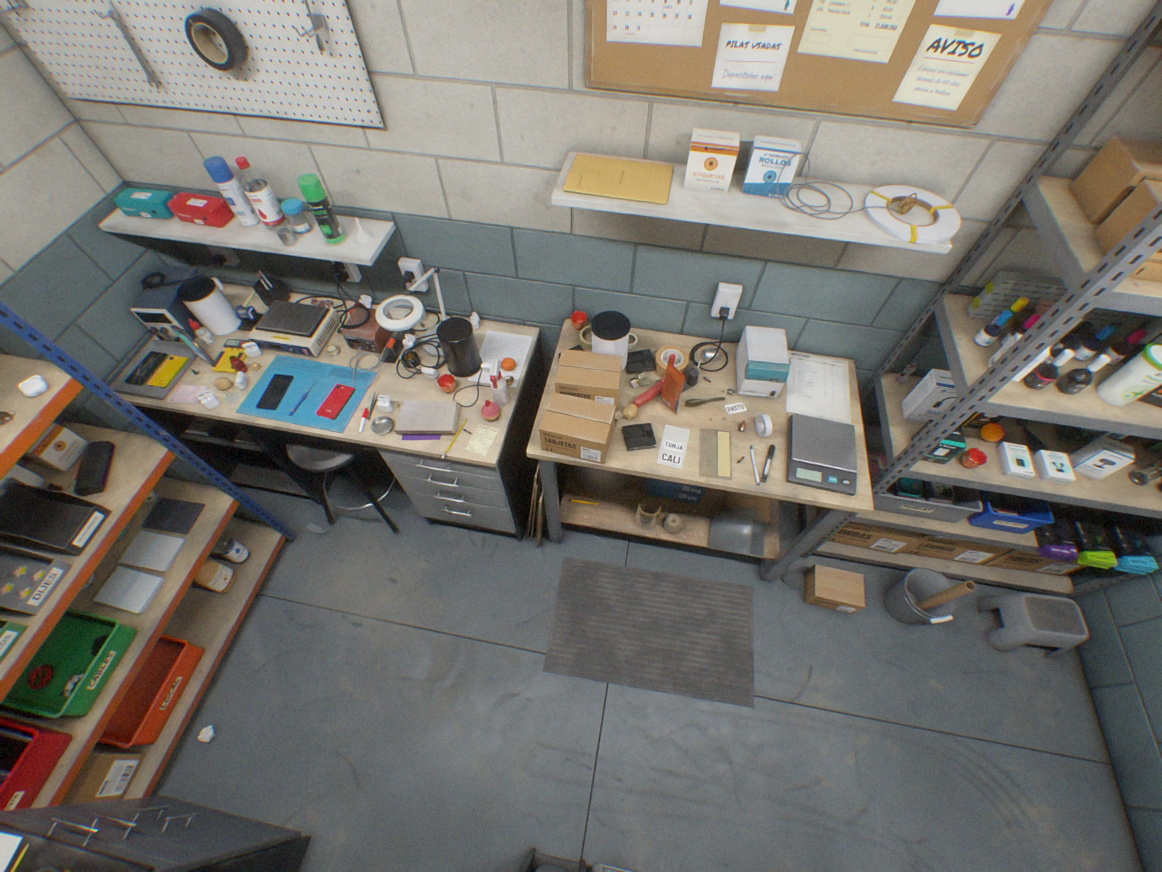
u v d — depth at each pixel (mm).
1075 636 1882
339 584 2160
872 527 2008
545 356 2058
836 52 1039
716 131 1180
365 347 1820
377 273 1839
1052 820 1736
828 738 1870
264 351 1839
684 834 1711
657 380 1690
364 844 1685
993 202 1241
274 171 1552
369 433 1651
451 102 1284
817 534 1715
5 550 1372
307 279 1935
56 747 1400
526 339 1884
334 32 1174
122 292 1741
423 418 1637
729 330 1758
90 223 1605
